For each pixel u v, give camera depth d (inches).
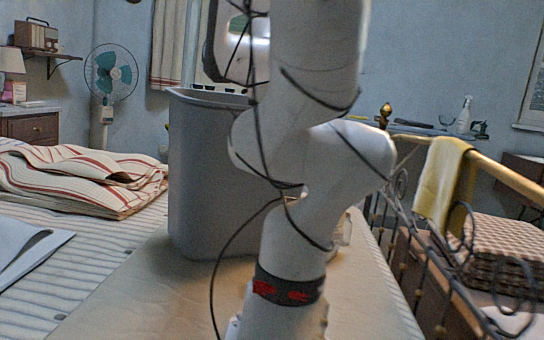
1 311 24.10
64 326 23.50
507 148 111.57
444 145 32.14
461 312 33.27
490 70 107.29
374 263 39.04
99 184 42.88
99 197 41.22
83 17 105.28
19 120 67.59
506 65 106.74
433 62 107.79
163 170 52.35
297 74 15.77
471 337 30.86
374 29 106.89
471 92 108.87
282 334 20.92
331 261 38.17
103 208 40.99
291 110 17.58
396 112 111.35
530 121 111.82
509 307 35.21
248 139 20.97
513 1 103.14
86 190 41.53
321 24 13.85
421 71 108.51
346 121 21.56
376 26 106.69
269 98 18.70
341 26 14.03
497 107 109.30
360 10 14.10
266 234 22.83
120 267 31.42
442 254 45.73
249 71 27.42
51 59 94.48
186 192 32.09
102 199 41.12
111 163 44.97
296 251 21.82
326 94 16.42
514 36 105.01
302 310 22.03
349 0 13.48
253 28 31.22
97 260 32.17
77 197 40.85
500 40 105.45
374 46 107.86
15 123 66.57
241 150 21.50
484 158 25.91
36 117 72.11
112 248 34.99
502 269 37.25
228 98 39.53
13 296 25.78
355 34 14.64
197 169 31.09
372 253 41.53
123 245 36.15
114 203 41.29
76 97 107.91
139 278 30.15
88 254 32.88
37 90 91.07
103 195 41.65
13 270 28.18
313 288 22.49
